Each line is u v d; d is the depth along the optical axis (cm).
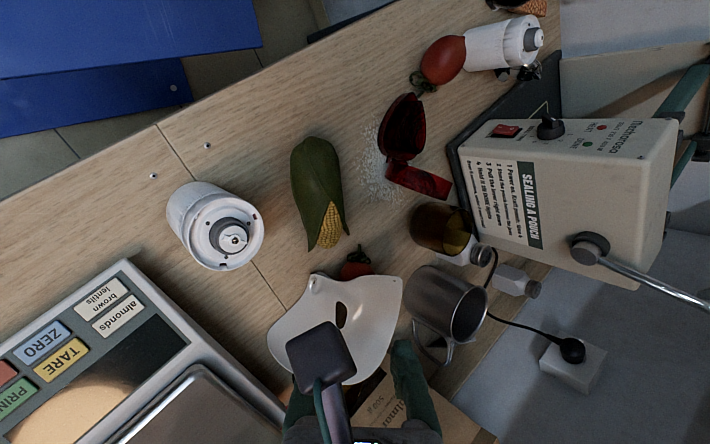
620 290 74.4
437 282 57.0
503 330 76.1
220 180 37.0
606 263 45.0
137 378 30.6
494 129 53.0
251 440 36.8
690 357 60.0
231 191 38.0
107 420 29.6
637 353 63.5
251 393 38.0
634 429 55.1
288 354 14.6
